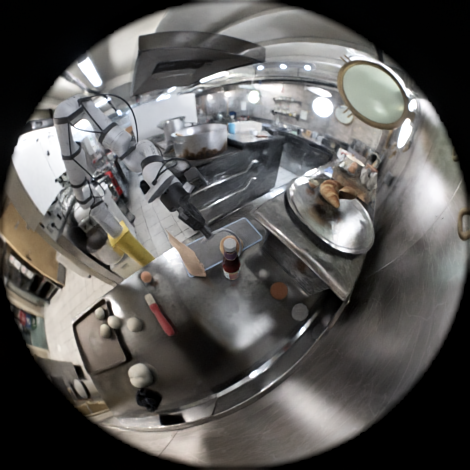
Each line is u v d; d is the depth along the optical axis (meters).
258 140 1.204
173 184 0.300
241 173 1.378
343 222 0.368
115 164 1.947
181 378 0.248
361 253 0.278
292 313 0.387
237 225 0.618
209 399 0.199
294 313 0.385
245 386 0.222
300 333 0.339
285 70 1.109
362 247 0.297
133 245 0.670
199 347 0.328
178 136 0.883
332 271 0.273
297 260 0.380
